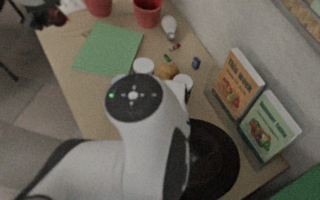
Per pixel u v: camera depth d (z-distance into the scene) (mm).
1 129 1495
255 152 840
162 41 997
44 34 870
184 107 447
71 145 332
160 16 1063
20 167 1424
